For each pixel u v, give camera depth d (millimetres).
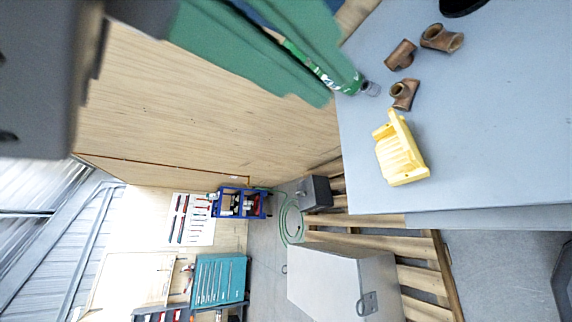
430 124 267
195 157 1579
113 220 2868
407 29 334
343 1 417
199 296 2533
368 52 421
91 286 2451
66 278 2369
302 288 1081
